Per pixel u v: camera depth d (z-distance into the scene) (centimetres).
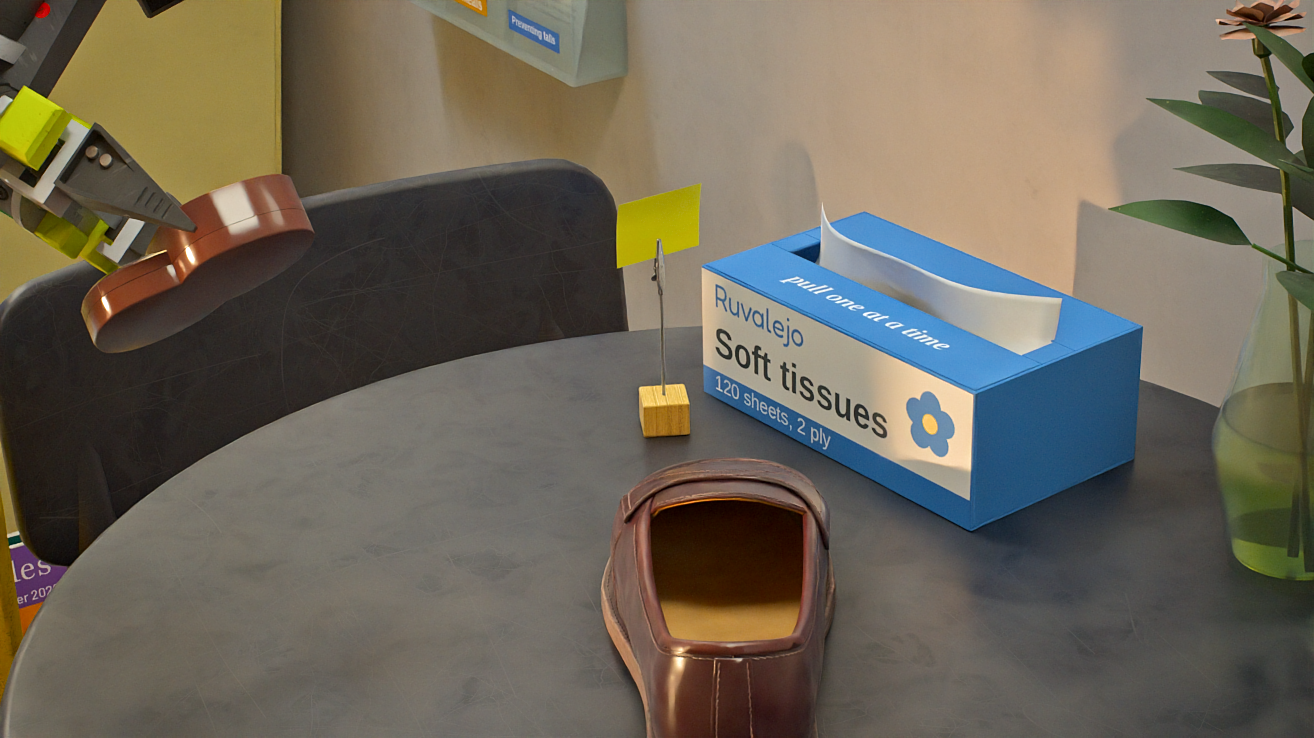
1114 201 144.6
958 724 108.6
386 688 112.2
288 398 158.9
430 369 142.8
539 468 131.4
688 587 117.0
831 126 168.0
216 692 112.2
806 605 103.2
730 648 97.3
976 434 121.9
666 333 146.7
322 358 159.5
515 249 163.0
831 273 134.5
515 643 115.5
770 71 172.8
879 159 164.1
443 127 221.2
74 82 223.6
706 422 135.9
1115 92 142.2
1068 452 127.0
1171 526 124.2
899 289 131.7
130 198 111.7
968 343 125.9
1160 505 126.2
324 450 133.8
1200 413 135.6
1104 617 116.4
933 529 124.5
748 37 174.2
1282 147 113.5
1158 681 111.3
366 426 136.4
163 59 227.3
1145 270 143.8
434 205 160.2
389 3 224.5
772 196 176.7
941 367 123.4
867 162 165.4
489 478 130.5
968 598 118.3
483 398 139.2
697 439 134.1
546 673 113.0
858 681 111.9
